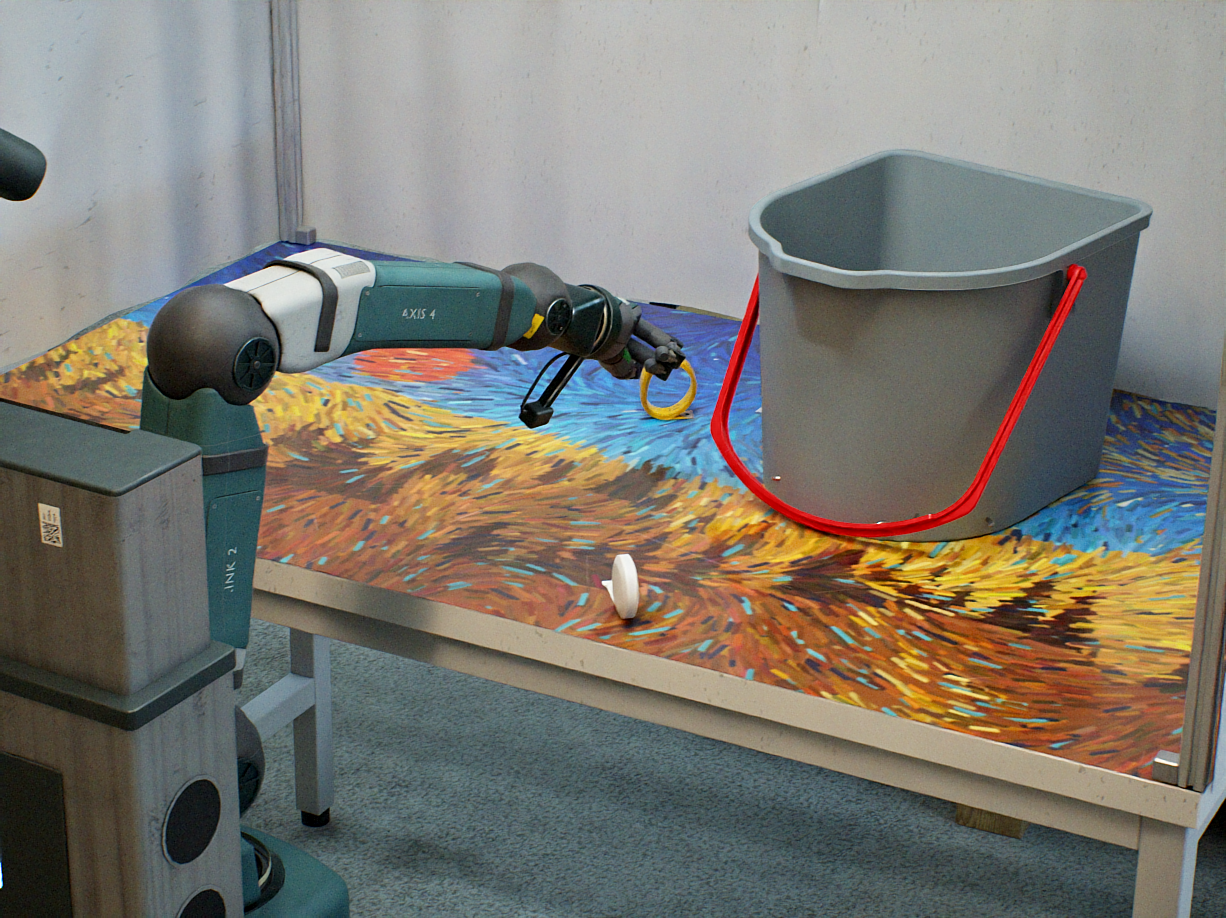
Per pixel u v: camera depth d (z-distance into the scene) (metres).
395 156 3.122
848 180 2.607
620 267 3.025
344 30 3.099
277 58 3.118
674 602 2.319
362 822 3.486
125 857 1.890
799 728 2.195
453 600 2.317
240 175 3.115
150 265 2.997
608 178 2.993
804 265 2.339
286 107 3.136
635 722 3.743
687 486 2.549
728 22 2.862
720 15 2.865
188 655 1.907
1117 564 2.402
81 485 1.811
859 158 2.844
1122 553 2.424
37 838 1.928
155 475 1.830
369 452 2.615
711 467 2.592
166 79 2.951
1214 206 2.677
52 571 1.854
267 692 3.346
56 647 1.878
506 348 2.883
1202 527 2.478
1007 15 2.712
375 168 3.139
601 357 2.402
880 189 2.655
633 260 3.015
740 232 2.941
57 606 1.863
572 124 2.988
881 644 2.251
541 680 2.304
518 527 2.458
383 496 2.519
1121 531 2.468
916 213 2.667
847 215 2.619
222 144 3.079
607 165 2.988
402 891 3.335
